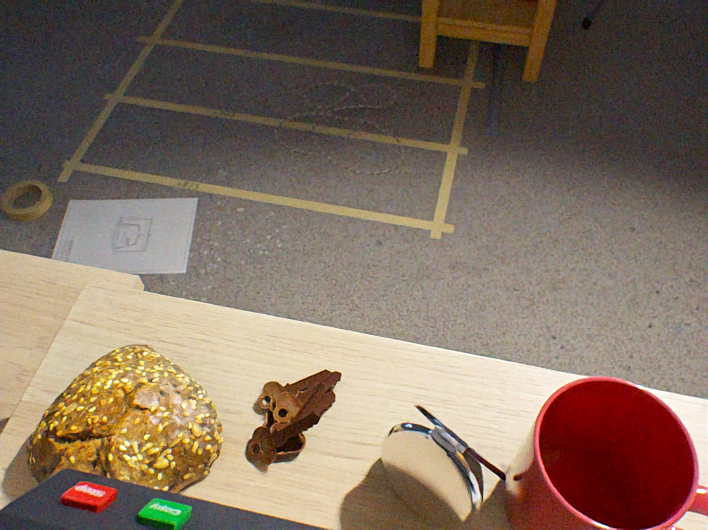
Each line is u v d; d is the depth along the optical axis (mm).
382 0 1958
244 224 1475
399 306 1348
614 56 1800
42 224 1480
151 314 484
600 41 1838
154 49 1835
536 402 442
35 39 1865
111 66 1794
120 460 387
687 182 1535
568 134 1629
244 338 471
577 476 409
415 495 391
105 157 1598
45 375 456
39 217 1491
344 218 1482
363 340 470
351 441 427
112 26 1897
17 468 419
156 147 1616
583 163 1573
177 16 1922
